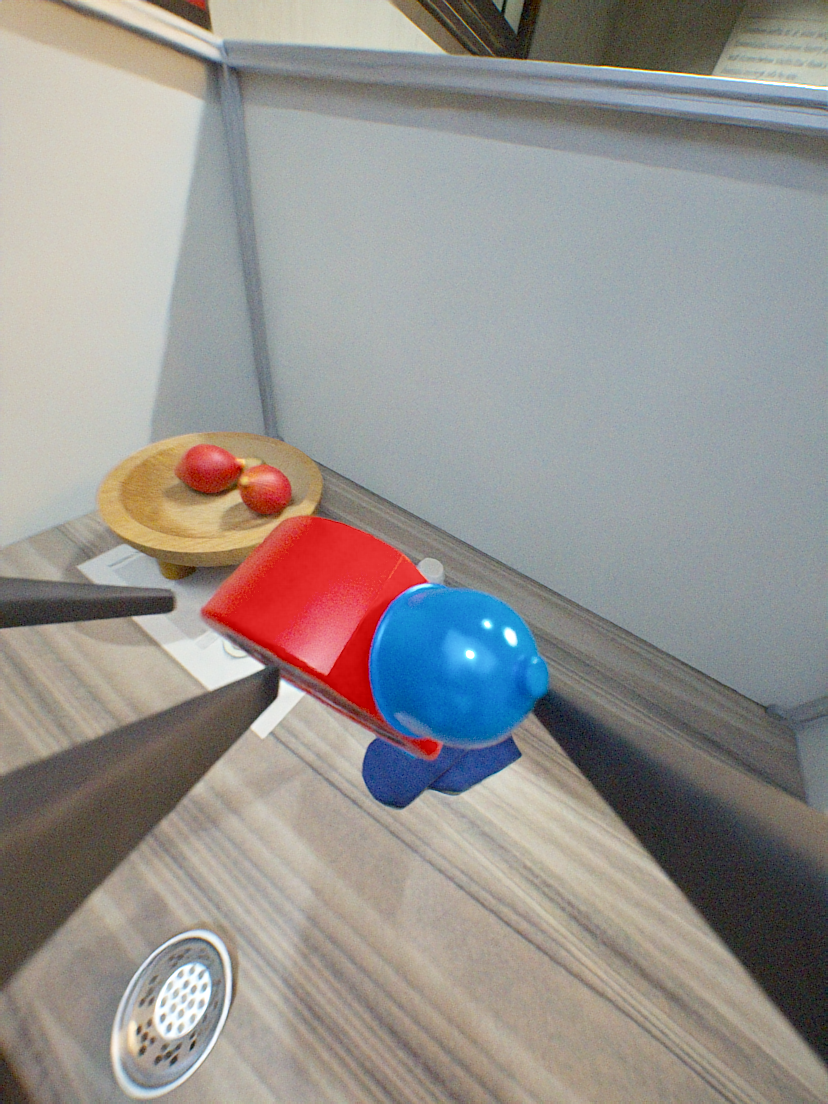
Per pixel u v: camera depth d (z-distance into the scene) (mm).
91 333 495
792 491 398
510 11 1108
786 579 448
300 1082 255
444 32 926
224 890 319
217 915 307
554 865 372
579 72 306
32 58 348
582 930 339
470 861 363
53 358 475
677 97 288
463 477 634
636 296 380
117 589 116
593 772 68
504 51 1145
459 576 649
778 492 405
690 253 342
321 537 116
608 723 68
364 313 564
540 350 459
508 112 356
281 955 297
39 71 355
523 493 586
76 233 435
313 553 112
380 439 692
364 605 104
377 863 350
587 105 322
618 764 60
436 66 354
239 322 664
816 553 416
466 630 83
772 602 471
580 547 583
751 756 495
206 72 458
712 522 459
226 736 76
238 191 545
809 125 261
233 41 436
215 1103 244
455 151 395
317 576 107
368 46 789
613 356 420
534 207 385
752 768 483
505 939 326
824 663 476
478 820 389
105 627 472
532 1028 291
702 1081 285
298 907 319
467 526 693
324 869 340
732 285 339
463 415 568
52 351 470
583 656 569
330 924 315
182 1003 271
